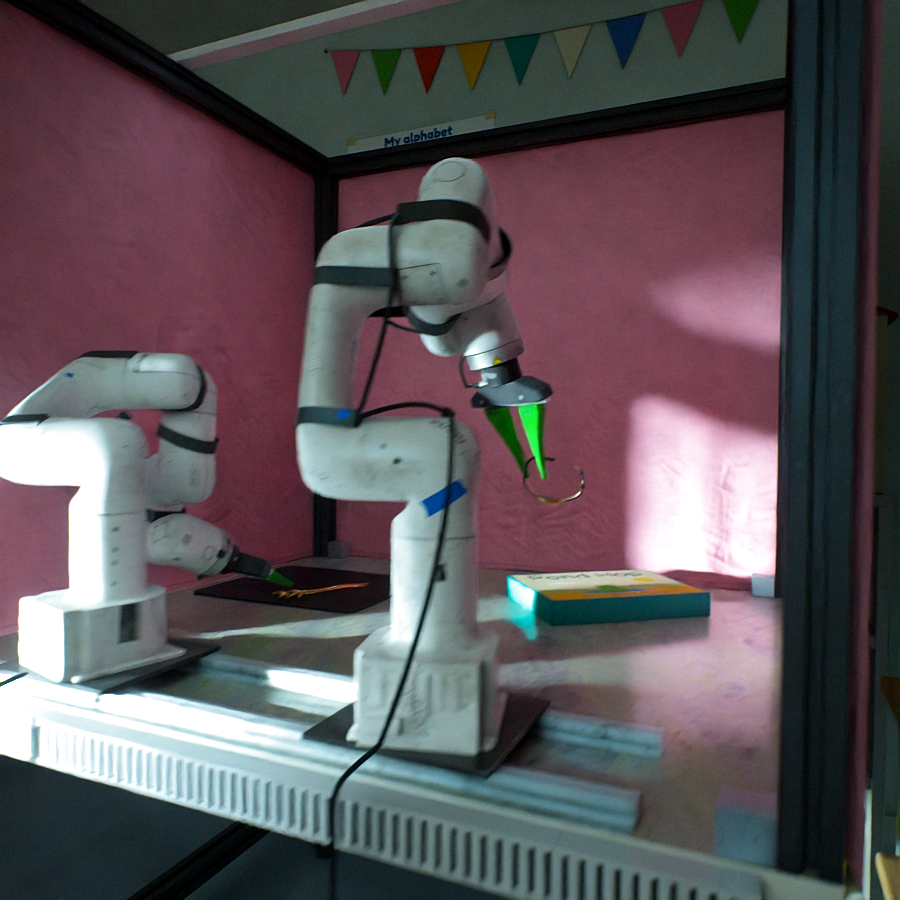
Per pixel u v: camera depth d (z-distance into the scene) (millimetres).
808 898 479
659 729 672
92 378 980
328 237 1694
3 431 825
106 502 818
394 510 1683
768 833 490
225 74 2512
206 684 841
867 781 1486
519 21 2094
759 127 1354
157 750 673
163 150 1293
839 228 464
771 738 703
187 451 1067
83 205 1149
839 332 465
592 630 1088
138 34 2423
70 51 1121
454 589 648
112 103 1194
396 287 691
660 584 1238
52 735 732
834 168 465
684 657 959
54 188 1101
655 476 1444
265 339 1560
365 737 617
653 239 1436
